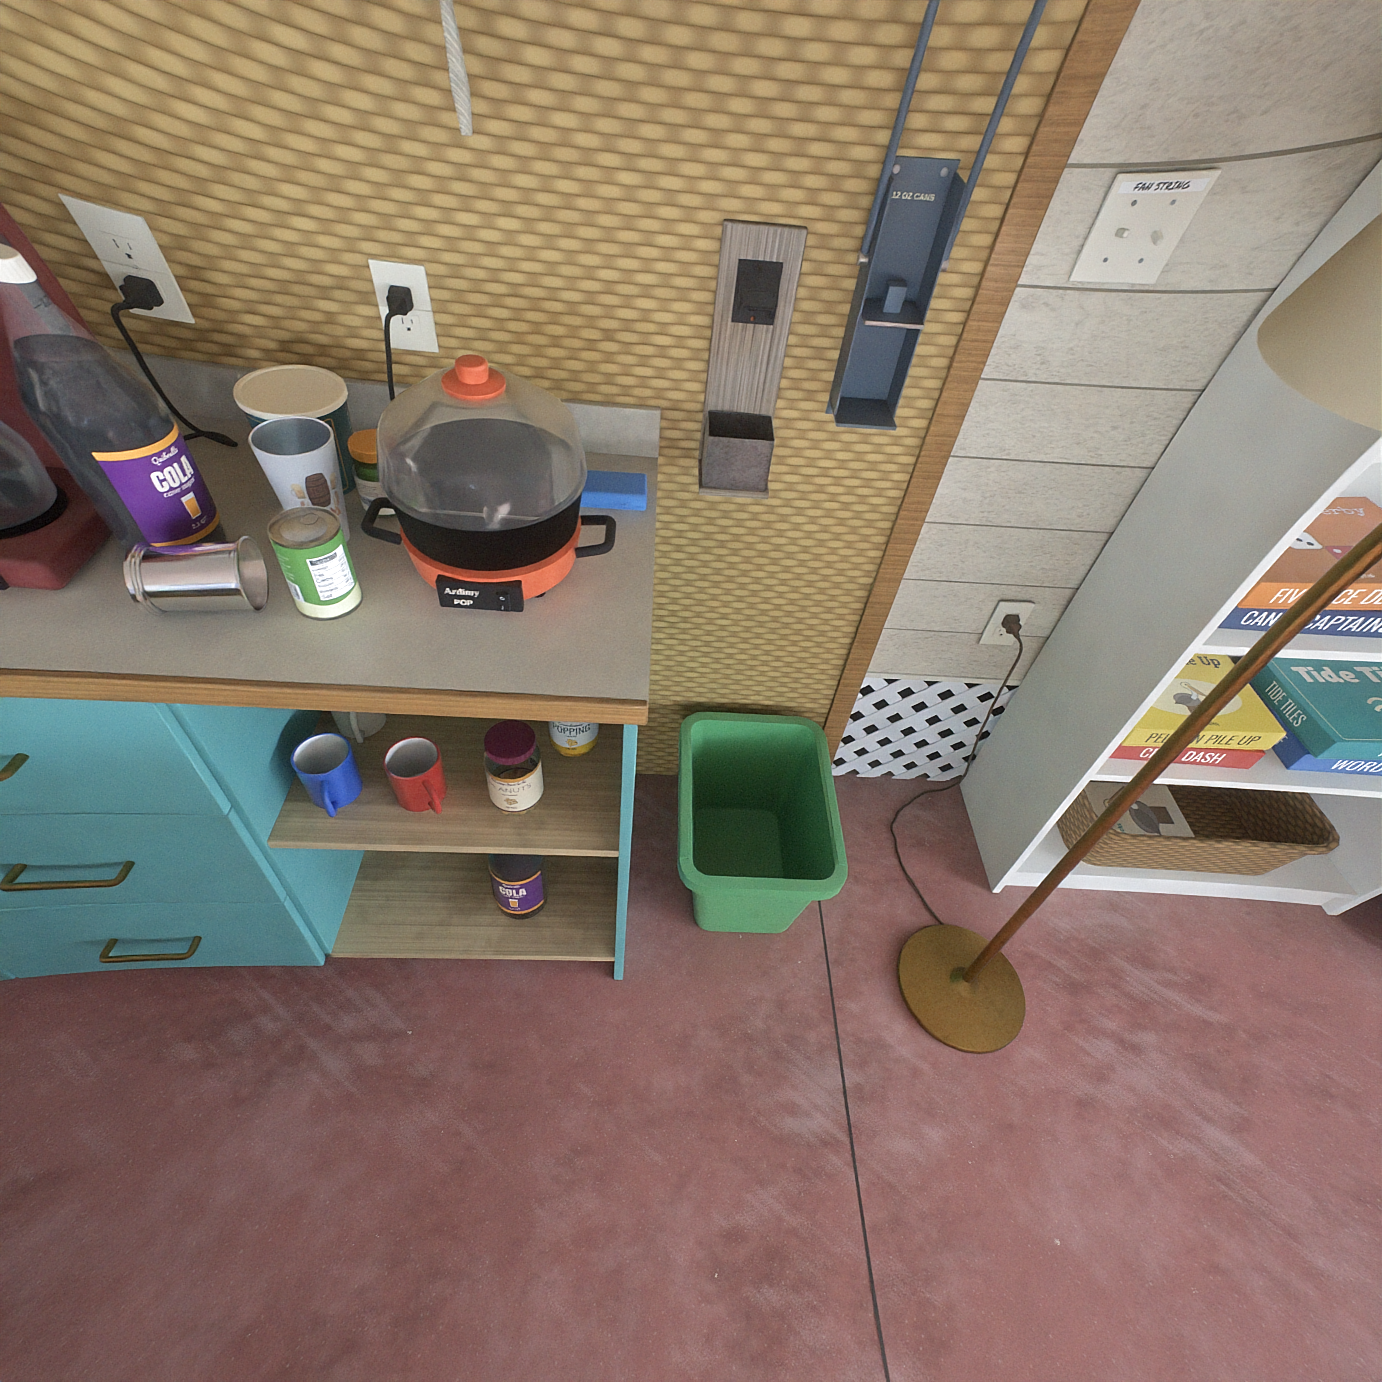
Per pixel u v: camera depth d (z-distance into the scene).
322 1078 1.422
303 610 0.934
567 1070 1.461
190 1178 1.328
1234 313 1.154
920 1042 1.555
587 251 1.044
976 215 1.022
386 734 1.327
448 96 0.931
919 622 1.578
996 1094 1.507
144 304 1.063
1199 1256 1.396
